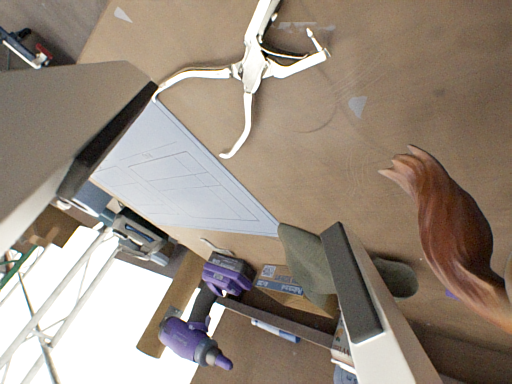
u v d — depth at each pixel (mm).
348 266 69
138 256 1027
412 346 57
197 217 515
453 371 445
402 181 152
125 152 405
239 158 290
